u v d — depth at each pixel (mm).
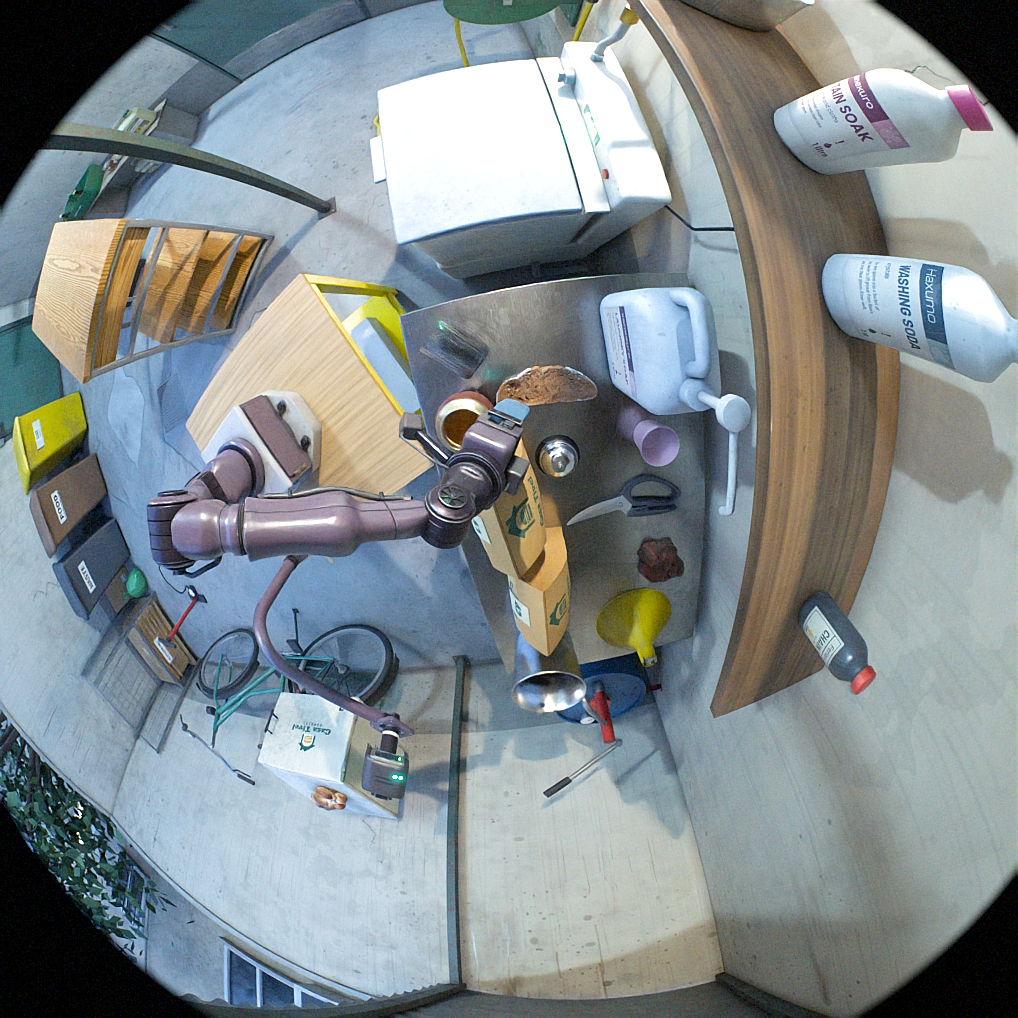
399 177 484
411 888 892
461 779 1501
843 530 288
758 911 324
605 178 491
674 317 428
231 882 538
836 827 246
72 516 963
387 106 373
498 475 422
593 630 972
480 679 2102
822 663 402
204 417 688
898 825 116
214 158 293
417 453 790
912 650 219
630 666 1388
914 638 219
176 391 1291
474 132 445
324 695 495
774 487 260
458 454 421
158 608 1900
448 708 1930
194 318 949
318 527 293
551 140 465
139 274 847
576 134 458
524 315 629
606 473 776
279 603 1949
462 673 2065
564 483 780
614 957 494
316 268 1179
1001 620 85
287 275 1165
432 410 697
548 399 689
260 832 986
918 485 220
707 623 951
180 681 2017
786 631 346
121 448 1343
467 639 2103
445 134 441
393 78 683
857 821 204
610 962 470
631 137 406
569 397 690
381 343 1152
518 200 536
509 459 445
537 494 663
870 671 215
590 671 1342
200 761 1317
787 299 193
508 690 2003
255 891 568
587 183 521
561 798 1349
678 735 1318
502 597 902
